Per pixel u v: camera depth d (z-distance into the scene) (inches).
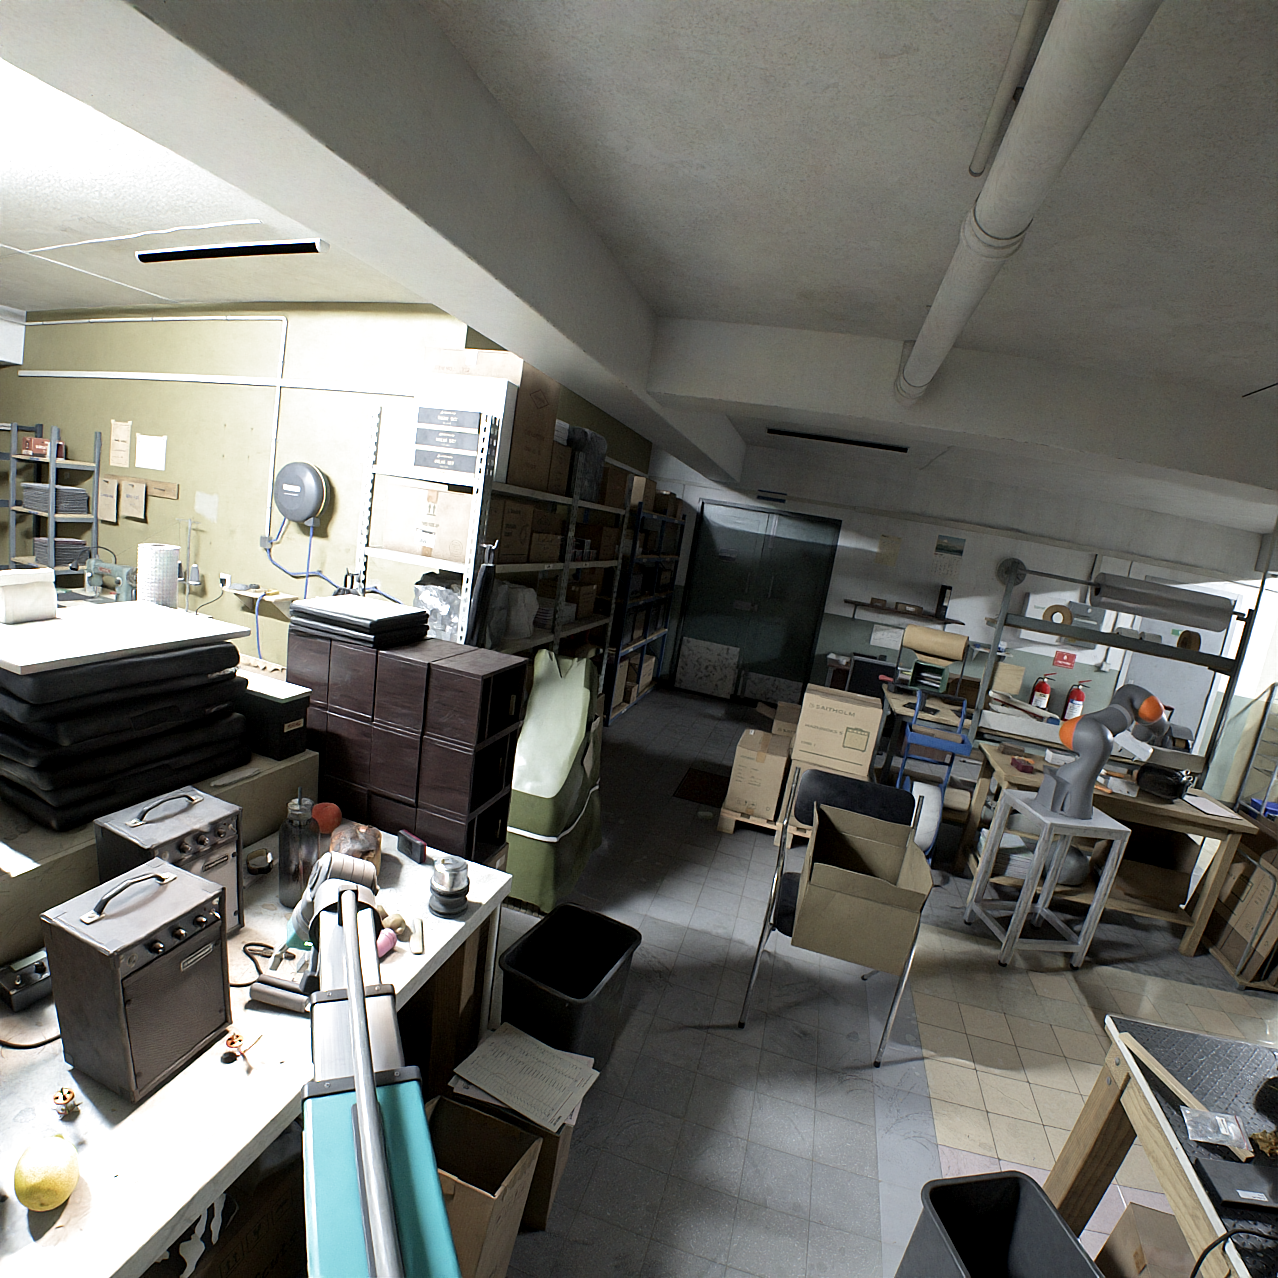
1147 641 134.68
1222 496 167.07
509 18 44.72
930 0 36.39
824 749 143.35
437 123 49.62
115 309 152.05
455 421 100.65
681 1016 90.06
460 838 66.85
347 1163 16.35
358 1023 20.12
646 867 130.46
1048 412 100.90
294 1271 47.68
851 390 109.17
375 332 131.45
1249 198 46.41
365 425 135.25
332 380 136.02
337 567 142.43
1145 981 110.43
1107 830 106.52
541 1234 56.51
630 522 260.65
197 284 128.21
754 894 126.27
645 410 128.48
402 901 56.55
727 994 96.13
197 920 35.00
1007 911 132.06
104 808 48.17
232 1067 36.27
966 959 112.88
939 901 133.03
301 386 137.32
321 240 97.18
